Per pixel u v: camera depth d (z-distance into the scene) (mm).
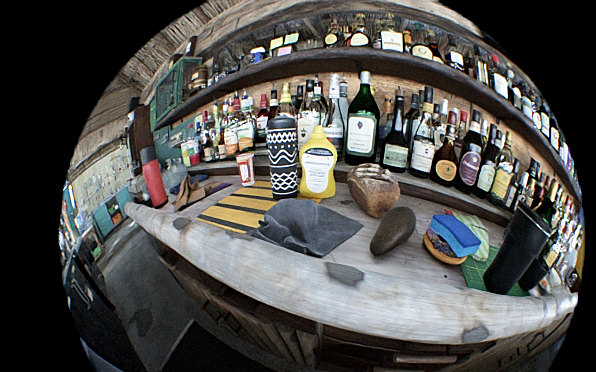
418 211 420
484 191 396
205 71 529
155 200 412
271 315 385
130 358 317
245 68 417
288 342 456
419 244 303
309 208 323
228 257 194
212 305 582
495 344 200
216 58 486
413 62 281
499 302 124
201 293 526
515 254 132
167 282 1188
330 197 458
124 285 957
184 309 1011
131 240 1661
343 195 473
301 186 429
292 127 323
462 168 400
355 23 269
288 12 265
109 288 797
